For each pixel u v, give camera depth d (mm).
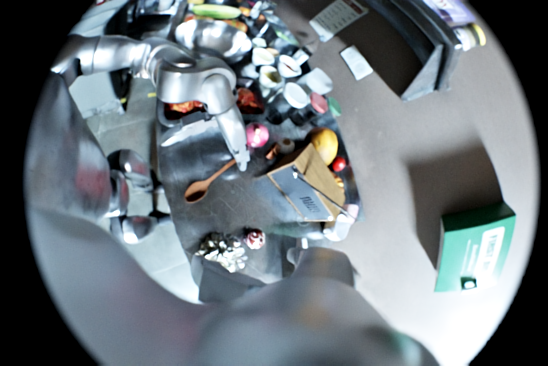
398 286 526
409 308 447
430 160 376
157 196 846
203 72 122
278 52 556
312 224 497
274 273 376
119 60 76
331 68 582
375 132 534
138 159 373
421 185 424
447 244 261
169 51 99
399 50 313
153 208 812
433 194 384
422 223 433
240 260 301
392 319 530
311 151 372
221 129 209
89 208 96
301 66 665
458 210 292
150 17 625
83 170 81
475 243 161
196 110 301
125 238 262
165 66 91
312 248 103
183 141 299
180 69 99
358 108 560
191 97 138
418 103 353
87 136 86
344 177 671
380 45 361
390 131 482
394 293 542
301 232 462
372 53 407
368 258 674
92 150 107
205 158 328
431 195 392
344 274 62
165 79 99
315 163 372
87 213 89
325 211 386
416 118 380
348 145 652
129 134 730
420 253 438
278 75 483
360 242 703
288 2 544
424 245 424
